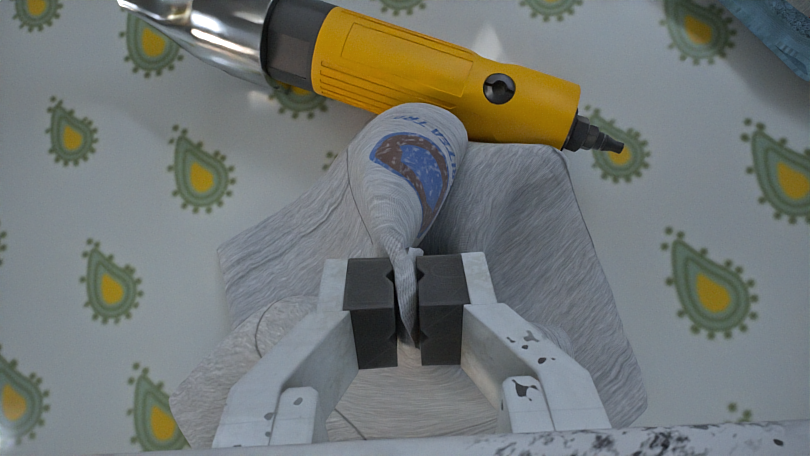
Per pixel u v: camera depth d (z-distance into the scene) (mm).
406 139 153
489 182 188
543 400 69
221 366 177
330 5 208
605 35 240
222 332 234
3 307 244
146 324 237
